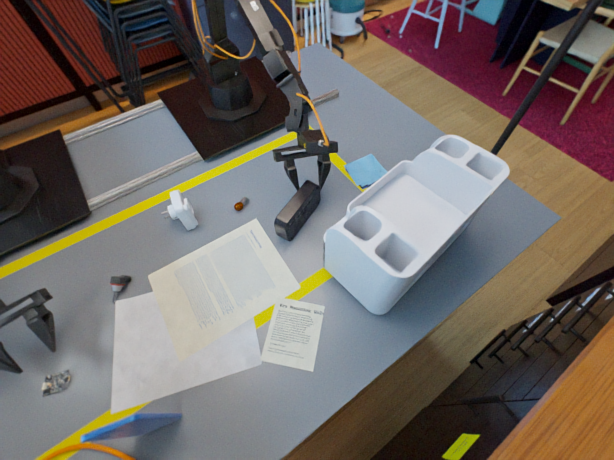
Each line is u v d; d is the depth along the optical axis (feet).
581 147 6.906
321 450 4.016
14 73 6.412
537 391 2.065
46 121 7.657
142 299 2.157
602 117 7.443
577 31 1.727
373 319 2.067
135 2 5.890
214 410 1.792
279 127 3.123
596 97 7.593
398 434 3.811
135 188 2.677
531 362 2.614
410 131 3.070
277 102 3.206
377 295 1.752
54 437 1.729
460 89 8.190
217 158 2.895
